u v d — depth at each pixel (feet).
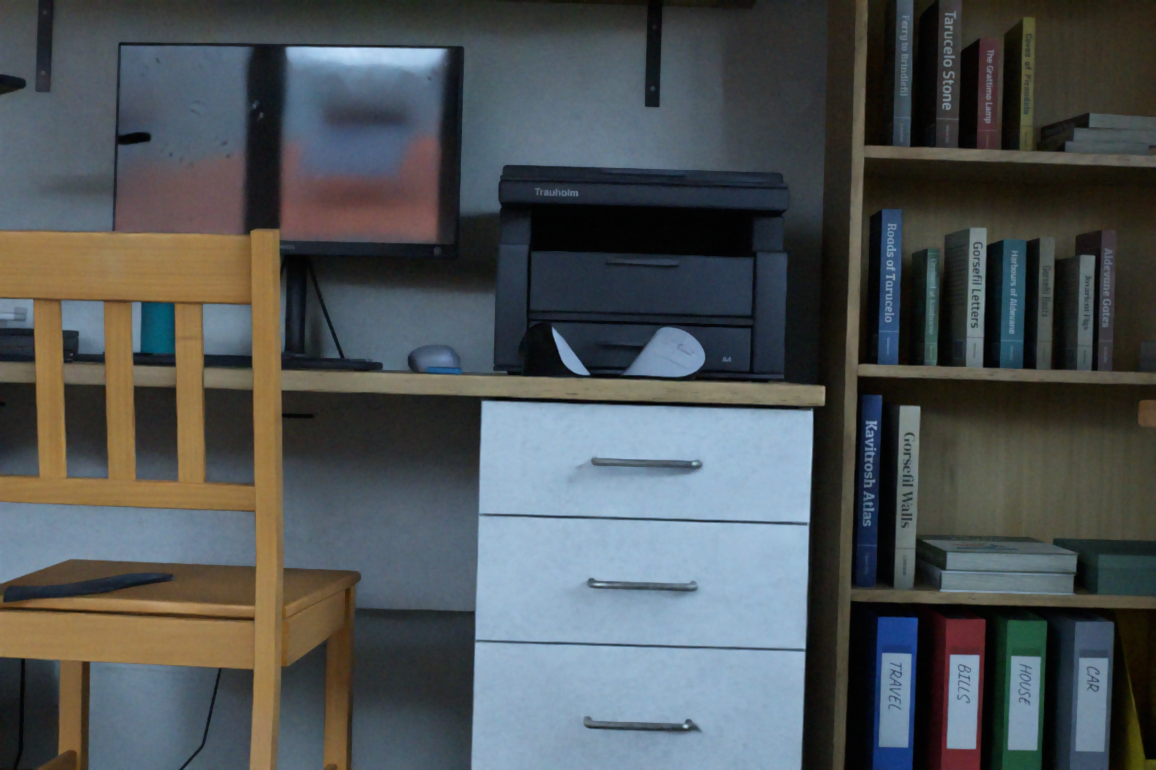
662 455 7.246
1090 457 9.295
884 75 9.054
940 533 9.302
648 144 9.389
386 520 9.137
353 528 9.138
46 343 6.705
